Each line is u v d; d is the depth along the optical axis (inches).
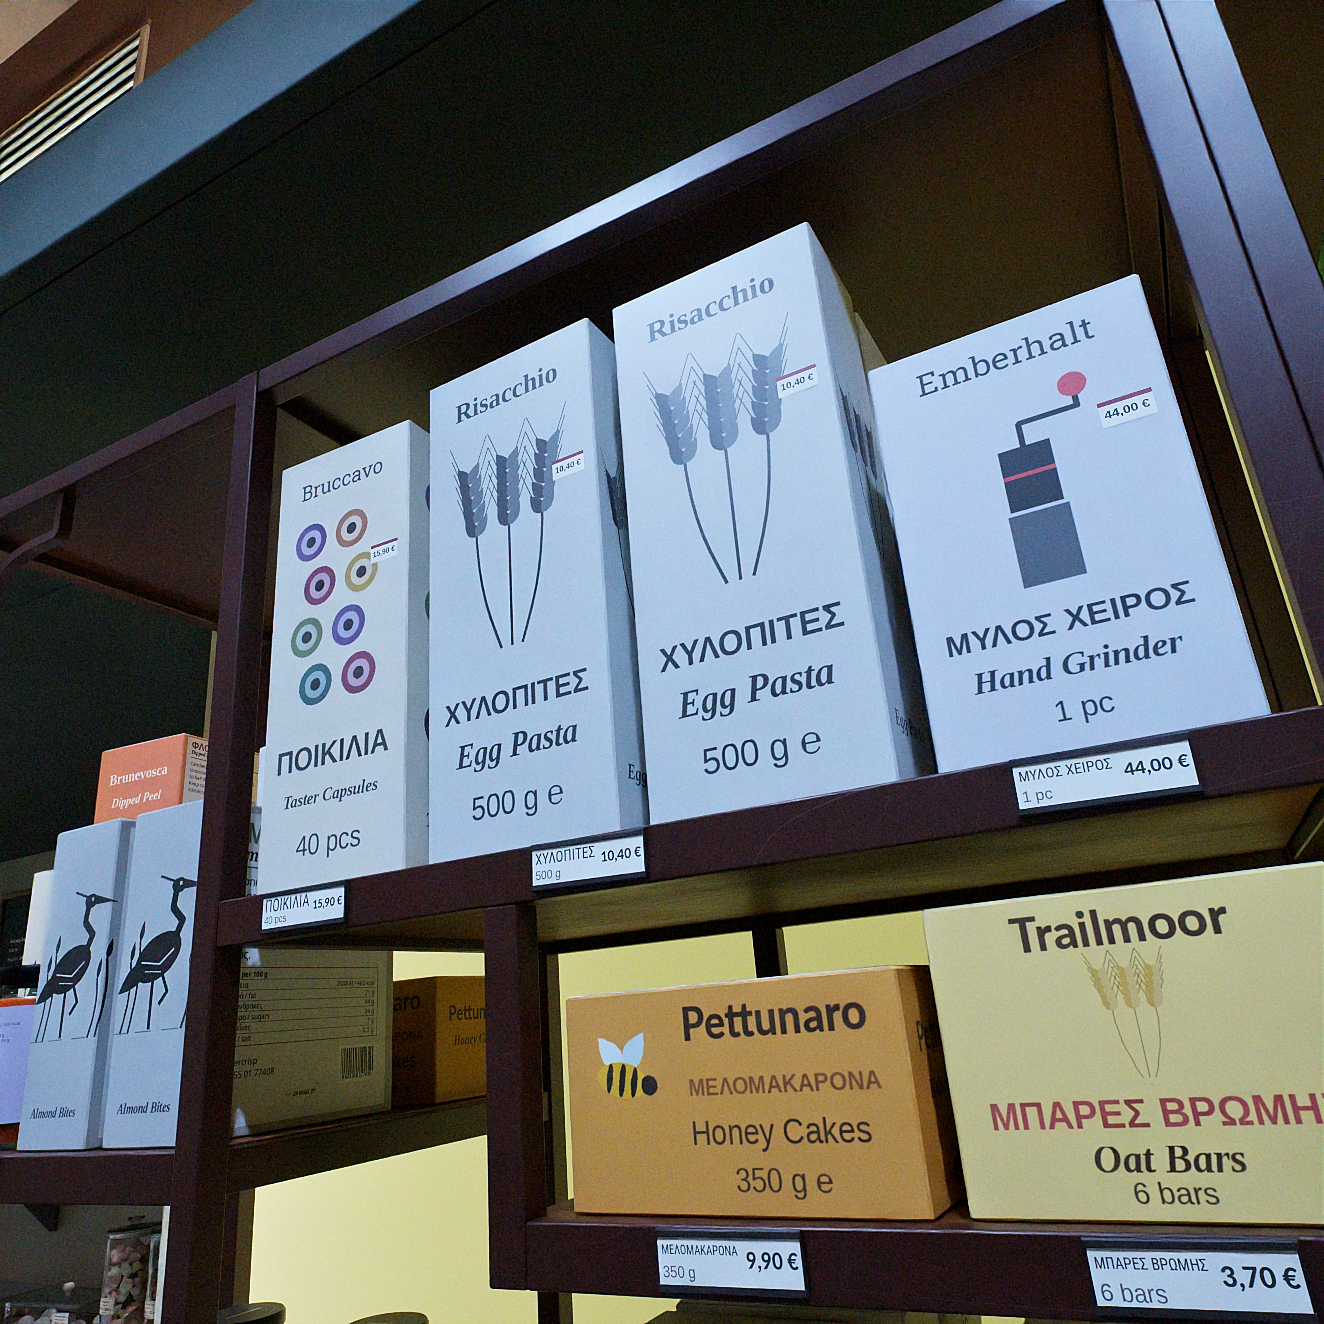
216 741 23.63
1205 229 15.53
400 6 26.66
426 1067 28.72
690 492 19.62
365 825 21.39
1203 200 15.67
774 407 19.17
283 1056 24.53
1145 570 15.10
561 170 31.87
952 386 17.50
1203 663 14.37
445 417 23.73
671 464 20.04
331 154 30.60
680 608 19.00
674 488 19.84
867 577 17.37
